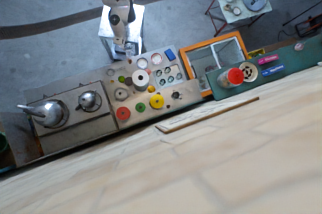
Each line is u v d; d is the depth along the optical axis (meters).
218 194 0.150
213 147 0.281
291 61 1.423
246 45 2.749
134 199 0.197
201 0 2.723
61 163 0.881
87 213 0.203
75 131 1.555
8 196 0.528
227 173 0.181
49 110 1.291
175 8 2.664
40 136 1.441
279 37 2.828
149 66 1.675
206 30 2.693
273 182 0.139
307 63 1.437
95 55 2.476
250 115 0.421
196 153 0.281
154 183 0.222
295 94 0.479
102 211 0.194
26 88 2.340
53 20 2.457
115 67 1.638
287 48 1.428
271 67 1.369
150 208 0.166
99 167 0.446
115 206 0.196
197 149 0.300
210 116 0.606
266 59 1.327
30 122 1.860
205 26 2.696
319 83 0.531
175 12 2.659
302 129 0.223
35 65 2.375
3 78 2.321
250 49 2.752
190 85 1.462
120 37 1.256
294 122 0.259
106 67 1.629
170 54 1.685
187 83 1.460
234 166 0.190
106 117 1.594
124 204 0.193
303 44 1.446
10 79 2.328
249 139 0.258
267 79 1.386
